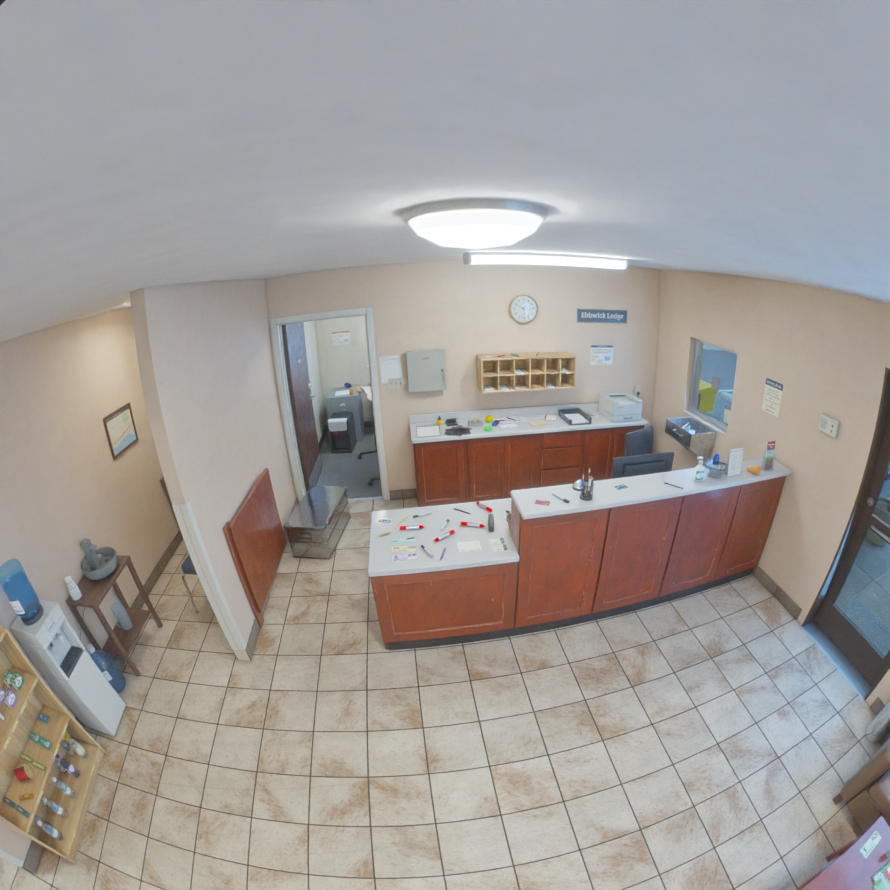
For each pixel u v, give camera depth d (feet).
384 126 1.152
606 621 9.618
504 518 9.702
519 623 9.194
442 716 7.410
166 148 0.860
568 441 14.360
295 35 0.489
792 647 7.431
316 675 8.313
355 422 21.029
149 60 0.373
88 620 6.990
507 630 9.359
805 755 4.604
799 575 8.341
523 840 4.728
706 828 4.087
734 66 0.484
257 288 11.574
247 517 9.644
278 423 13.738
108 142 0.629
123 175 0.914
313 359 20.277
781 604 8.901
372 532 9.320
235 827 4.457
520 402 15.111
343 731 6.978
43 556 5.832
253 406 11.263
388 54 0.648
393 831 4.952
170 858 3.278
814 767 4.222
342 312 13.087
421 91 0.885
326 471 18.241
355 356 21.803
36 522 5.779
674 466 14.713
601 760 6.095
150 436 11.583
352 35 0.538
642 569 9.199
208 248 3.305
